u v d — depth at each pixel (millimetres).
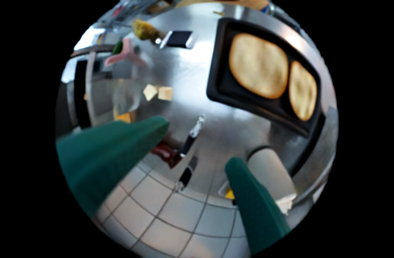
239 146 152
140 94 192
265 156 105
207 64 117
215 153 177
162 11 380
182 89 149
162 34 109
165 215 174
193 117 163
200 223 163
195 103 151
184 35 93
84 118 154
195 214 200
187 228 137
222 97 113
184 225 149
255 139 135
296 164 100
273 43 51
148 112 203
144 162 353
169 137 207
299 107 66
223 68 108
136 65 162
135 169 320
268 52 61
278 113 95
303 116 64
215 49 88
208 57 112
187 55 120
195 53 115
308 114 55
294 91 63
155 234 80
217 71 102
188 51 116
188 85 142
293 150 101
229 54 97
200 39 100
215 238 92
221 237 93
